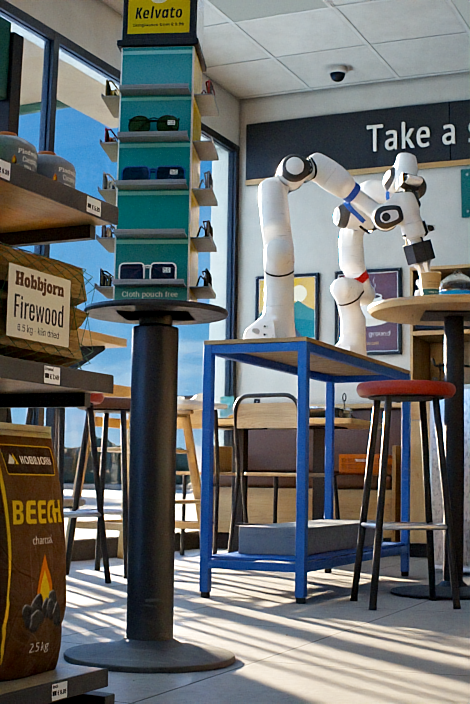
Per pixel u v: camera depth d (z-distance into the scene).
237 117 7.559
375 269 7.063
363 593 4.252
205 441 4.092
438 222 6.941
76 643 2.848
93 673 1.915
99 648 2.595
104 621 3.305
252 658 2.672
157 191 2.660
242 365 7.404
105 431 5.091
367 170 7.147
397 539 6.416
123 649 2.561
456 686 2.301
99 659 2.495
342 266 5.059
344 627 3.258
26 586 1.822
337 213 4.975
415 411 6.289
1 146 1.848
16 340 1.800
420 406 4.012
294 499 6.686
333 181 4.288
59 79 7.522
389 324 6.997
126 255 2.650
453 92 6.979
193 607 3.723
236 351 4.078
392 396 3.819
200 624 3.289
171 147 2.668
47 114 5.537
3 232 2.121
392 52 6.669
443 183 6.951
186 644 2.655
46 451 1.969
